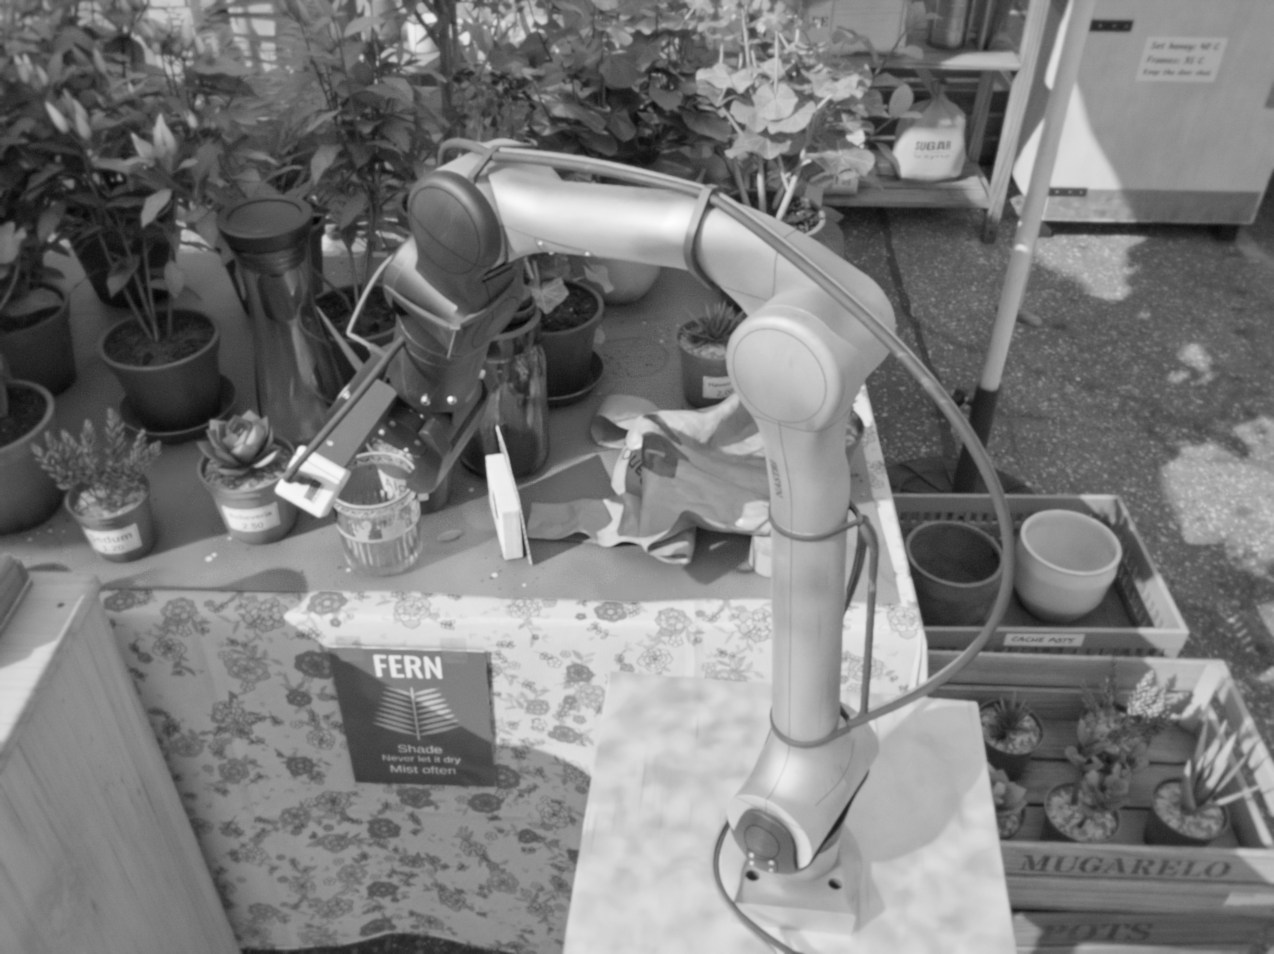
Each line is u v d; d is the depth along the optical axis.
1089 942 1.446
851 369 0.574
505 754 1.182
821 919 0.823
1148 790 1.539
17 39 1.235
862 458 1.257
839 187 3.168
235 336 1.437
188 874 1.178
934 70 3.742
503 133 1.102
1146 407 2.623
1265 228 3.321
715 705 0.997
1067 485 2.402
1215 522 2.316
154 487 1.207
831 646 0.711
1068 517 1.786
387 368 0.889
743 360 0.591
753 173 1.799
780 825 0.762
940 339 2.839
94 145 1.142
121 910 1.027
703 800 0.921
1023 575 1.740
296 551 1.133
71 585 0.942
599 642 1.076
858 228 3.296
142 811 1.066
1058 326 2.892
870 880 0.867
